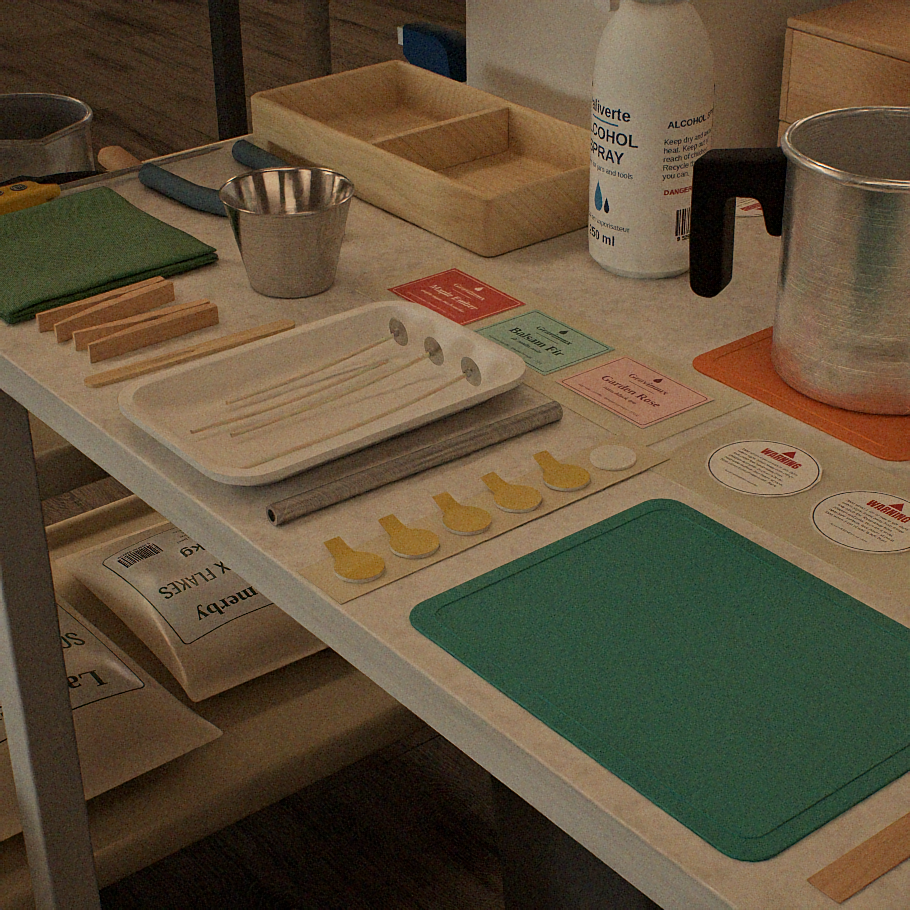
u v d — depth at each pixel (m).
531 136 1.072
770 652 0.638
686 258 0.931
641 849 0.558
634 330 0.880
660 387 0.822
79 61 3.822
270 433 0.787
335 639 0.678
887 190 0.739
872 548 0.699
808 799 0.568
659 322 0.888
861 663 0.632
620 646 0.642
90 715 1.451
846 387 0.792
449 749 1.761
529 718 0.608
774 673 0.627
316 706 1.547
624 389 0.821
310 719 1.531
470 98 1.108
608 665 0.632
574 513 0.727
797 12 1.065
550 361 0.847
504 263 0.955
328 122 1.142
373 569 0.687
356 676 1.585
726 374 0.833
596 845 0.578
